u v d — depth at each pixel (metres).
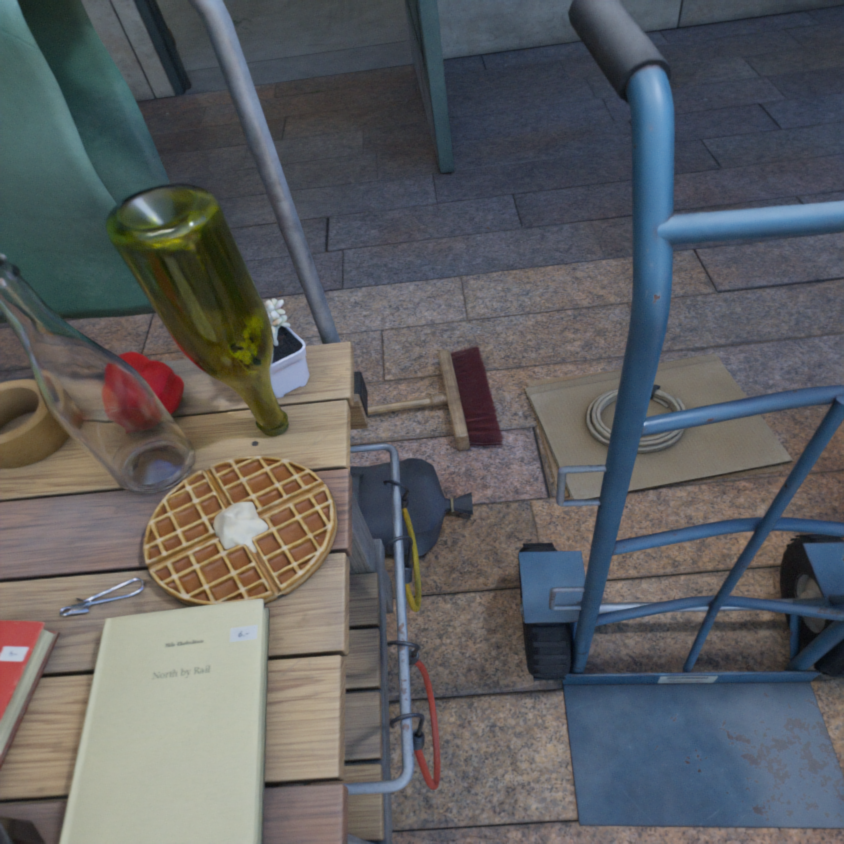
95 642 0.602
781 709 1.144
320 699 0.545
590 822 1.070
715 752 1.114
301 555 0.622
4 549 0.681
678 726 1.146
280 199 0.674
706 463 1.468
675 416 0.583
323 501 0.659
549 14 2.946
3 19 0.483
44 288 0.692
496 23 2.968
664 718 1.157
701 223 0.435
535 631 1.066
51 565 0.661
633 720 1.161
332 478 0.690
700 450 1.491
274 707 0.545
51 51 0.617
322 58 3.264
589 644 1.051
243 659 0.548
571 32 3.011
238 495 0.676
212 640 0.563
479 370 1.682
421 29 2.046
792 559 1.183
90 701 0.541
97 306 0.707
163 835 0.471
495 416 1.615
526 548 1.182
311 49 3.356
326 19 3.610
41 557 0.669
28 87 0.523
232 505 0.647
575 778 1.113
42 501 0.716
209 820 0.474
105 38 2.956
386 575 1.321
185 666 0.550
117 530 0.680
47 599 0.637
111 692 0.544
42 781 0.529
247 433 0.745
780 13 2.981
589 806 1.085
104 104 0.664
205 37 3.649
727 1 2.930
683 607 0.986
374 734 0.999
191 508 0.672
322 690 0.550
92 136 0.681
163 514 0.672
